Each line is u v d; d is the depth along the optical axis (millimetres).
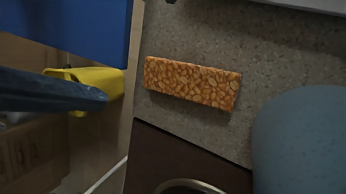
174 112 216
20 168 1557
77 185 2216
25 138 1509
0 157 1380
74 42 231
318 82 144
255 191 95
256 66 162
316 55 141
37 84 75
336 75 138
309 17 137
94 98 97
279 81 157
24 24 274
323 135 76
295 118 102
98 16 202
